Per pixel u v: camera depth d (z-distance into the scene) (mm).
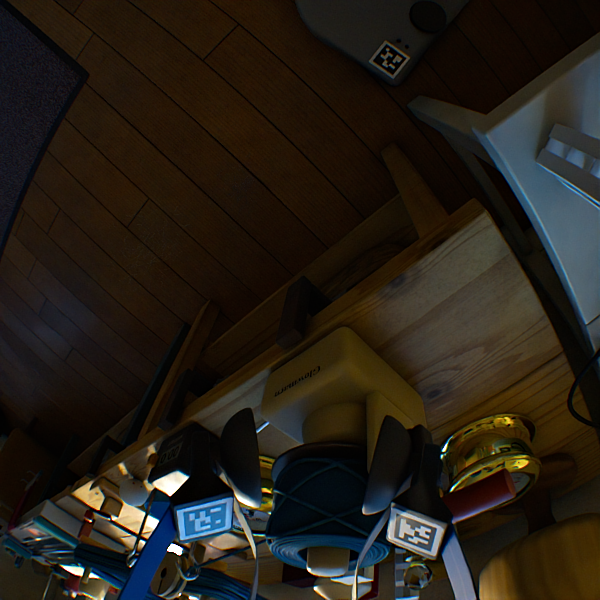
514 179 203
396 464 121
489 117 201
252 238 1058
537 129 182
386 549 196
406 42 613
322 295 371
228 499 105
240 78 825
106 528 661
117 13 721
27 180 999
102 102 866
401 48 622
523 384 314
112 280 1180
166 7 719
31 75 802
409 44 615
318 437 260
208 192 995
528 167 196
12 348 1459
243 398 351
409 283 271
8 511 1596
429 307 280
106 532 681
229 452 126
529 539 298
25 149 937
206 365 1333
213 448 133
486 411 335
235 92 846
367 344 303
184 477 336
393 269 279
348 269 813
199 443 128
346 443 237
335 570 193
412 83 792
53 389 1567
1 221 1087
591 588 202
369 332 297
